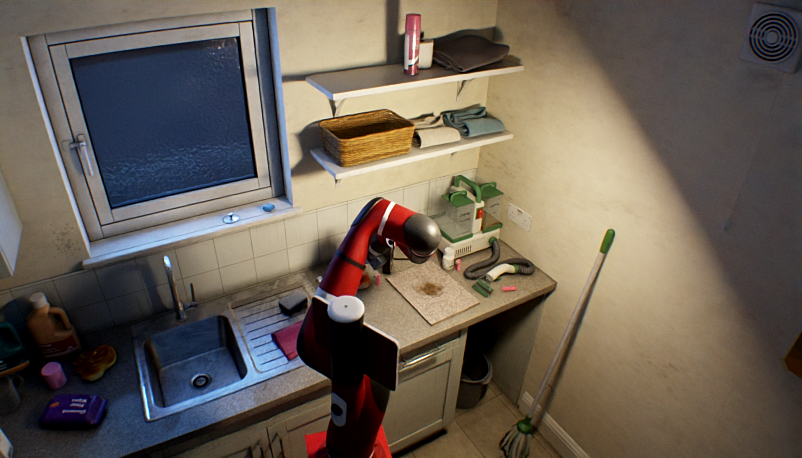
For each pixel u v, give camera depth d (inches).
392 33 73.85
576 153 73.51
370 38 72.48
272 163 79.32
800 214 46.75
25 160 57.16
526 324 93.21
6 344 62.48
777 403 52.41
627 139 64.84
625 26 60.71
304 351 50.90
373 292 81.34
